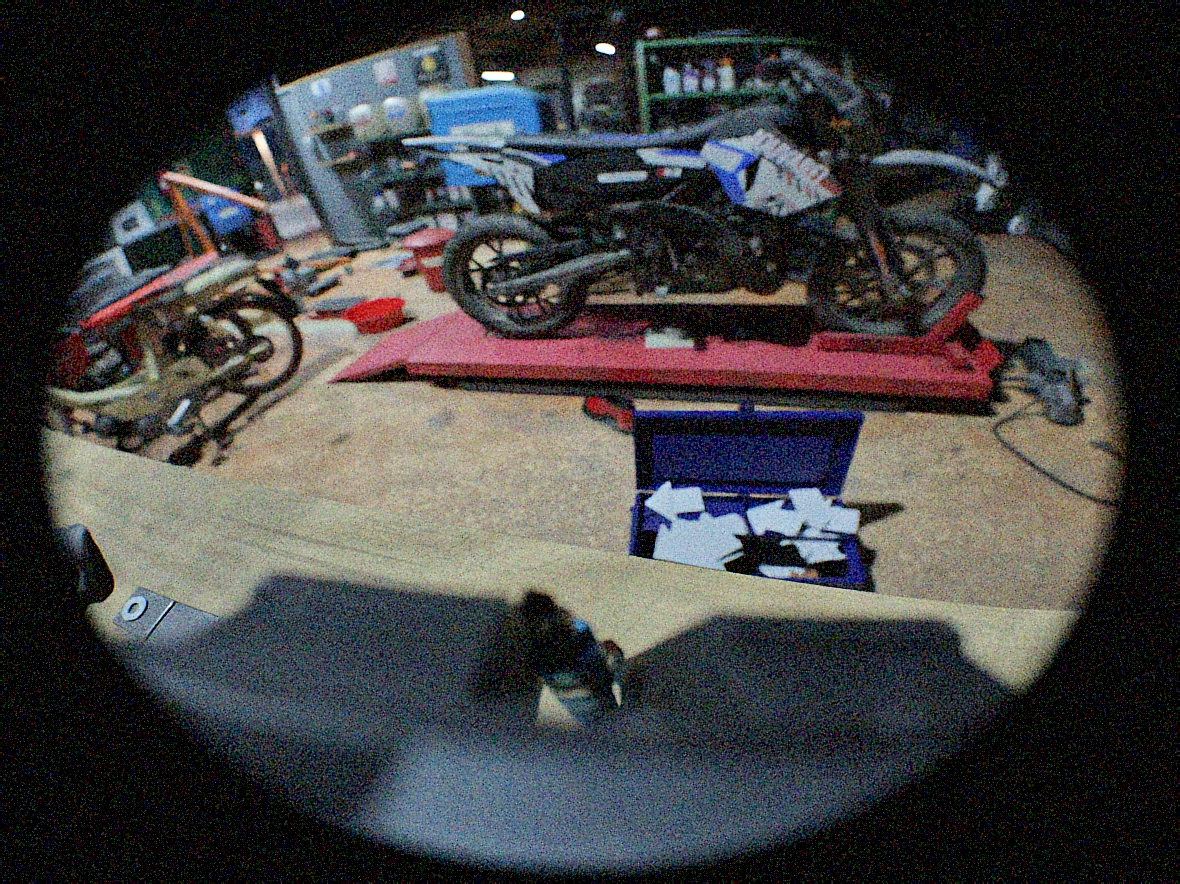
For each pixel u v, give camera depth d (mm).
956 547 1147
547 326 1914
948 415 1583
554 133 1365
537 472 1584
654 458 1174
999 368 1785
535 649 77
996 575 1059
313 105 3818
